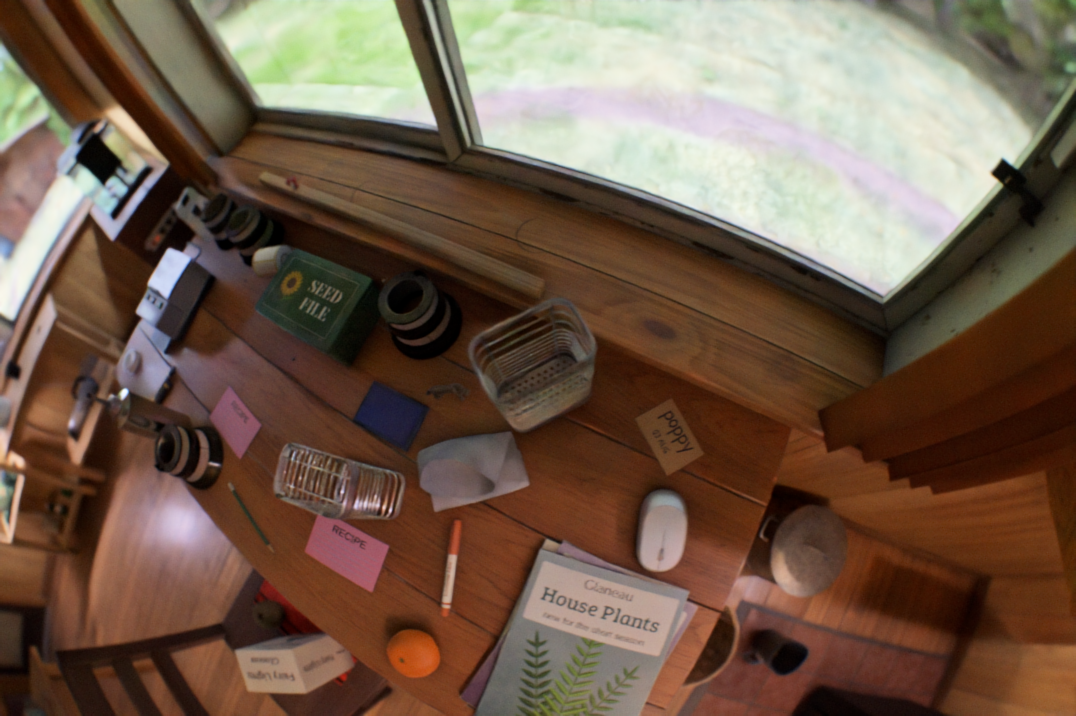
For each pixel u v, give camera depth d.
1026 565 0.520
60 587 1.092
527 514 0.511
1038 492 0.316
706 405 0.540
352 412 0.591
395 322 0.537
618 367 0.576
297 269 0.621
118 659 0.364
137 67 0.553
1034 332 0.133
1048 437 0.168
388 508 0.529
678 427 0.531
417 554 0.501
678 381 0.559
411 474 0.546
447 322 0.599
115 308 1.516
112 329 1.528
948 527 0.641
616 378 0.570
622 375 0.571
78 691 0.219
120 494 1.324
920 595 0.865
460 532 0.500
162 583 1.145
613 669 0.405
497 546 0.498
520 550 0.493
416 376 0.603
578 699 0.392
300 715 0.605
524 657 0.423
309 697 0.628
